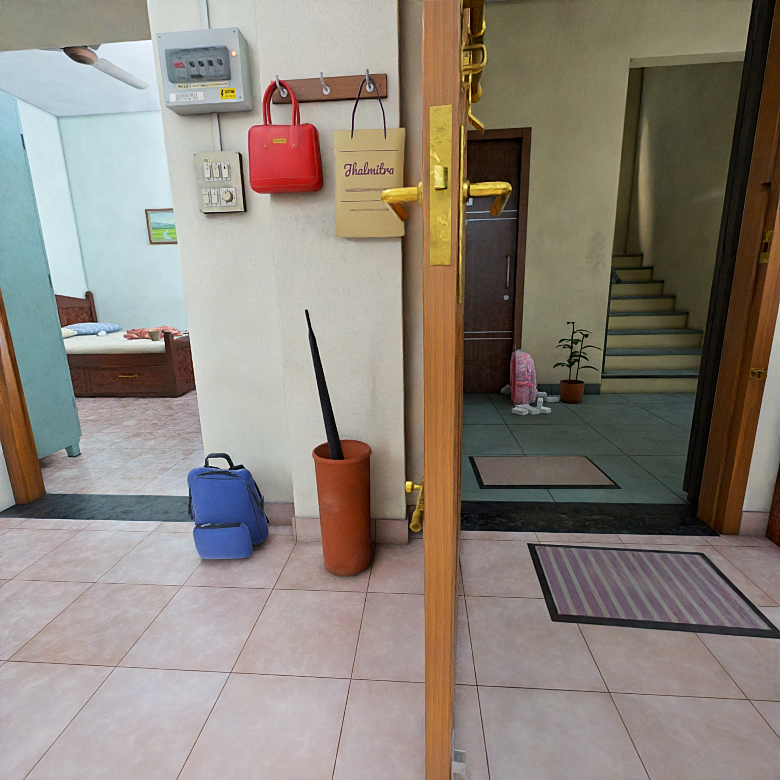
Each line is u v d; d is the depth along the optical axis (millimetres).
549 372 3713
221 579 1399
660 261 4787
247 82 1345
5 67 3864
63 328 4481
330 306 1404
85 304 5261
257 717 938
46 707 972
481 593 1307
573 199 3390
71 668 1074
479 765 833
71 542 1633
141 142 4925
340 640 1142
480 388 3834
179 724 927
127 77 3437
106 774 832
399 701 967
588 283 3523
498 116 3300
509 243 3539
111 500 1966
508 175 3424
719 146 3829
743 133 1513
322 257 1371
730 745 859
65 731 917
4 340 1845
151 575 1427
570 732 891
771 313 1399
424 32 425
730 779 800
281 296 1410
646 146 5074
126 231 5170
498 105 3283
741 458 1514
